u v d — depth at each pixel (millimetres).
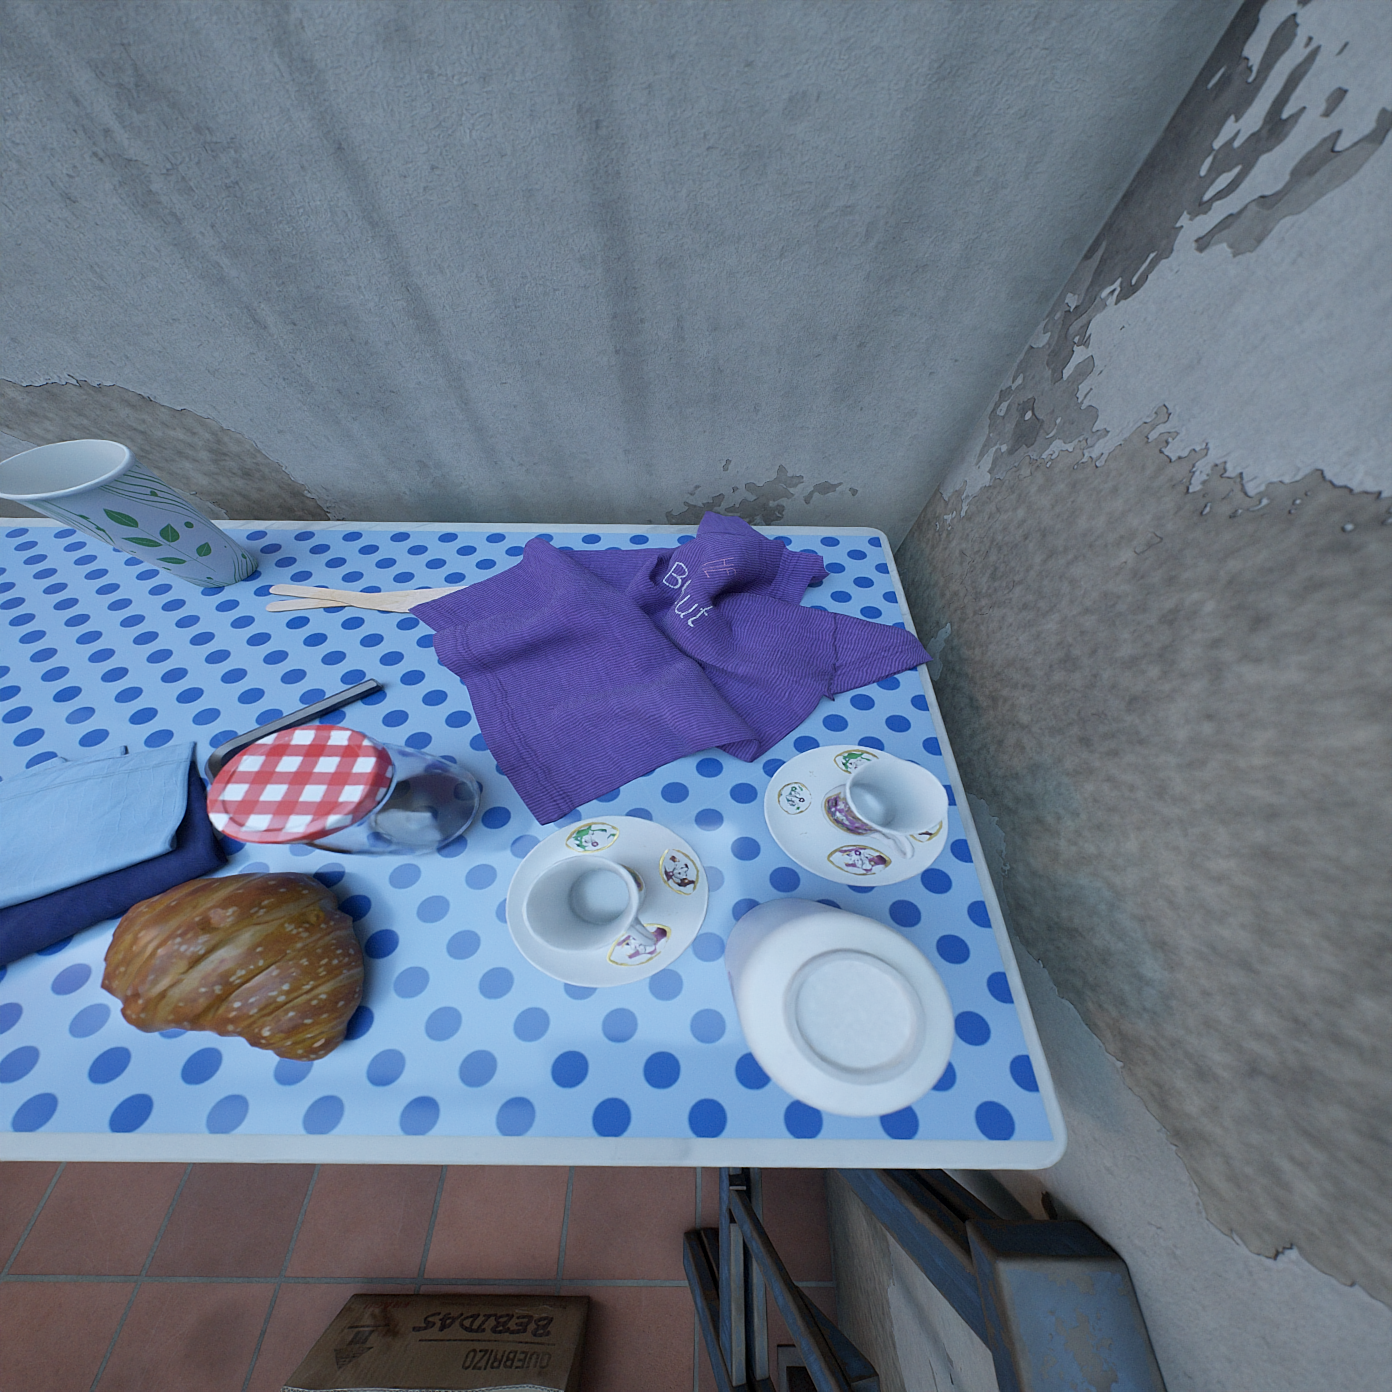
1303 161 160
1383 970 138
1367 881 142
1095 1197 236
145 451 382
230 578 372
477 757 296
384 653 340
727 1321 502
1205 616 189
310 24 187
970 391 327
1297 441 161
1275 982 164
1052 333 276
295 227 246
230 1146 199
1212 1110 183
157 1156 197
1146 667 214
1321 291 155
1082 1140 244
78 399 339
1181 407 200
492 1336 583
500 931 243
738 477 402
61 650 340
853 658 332
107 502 288
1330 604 152
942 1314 377
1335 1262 148
